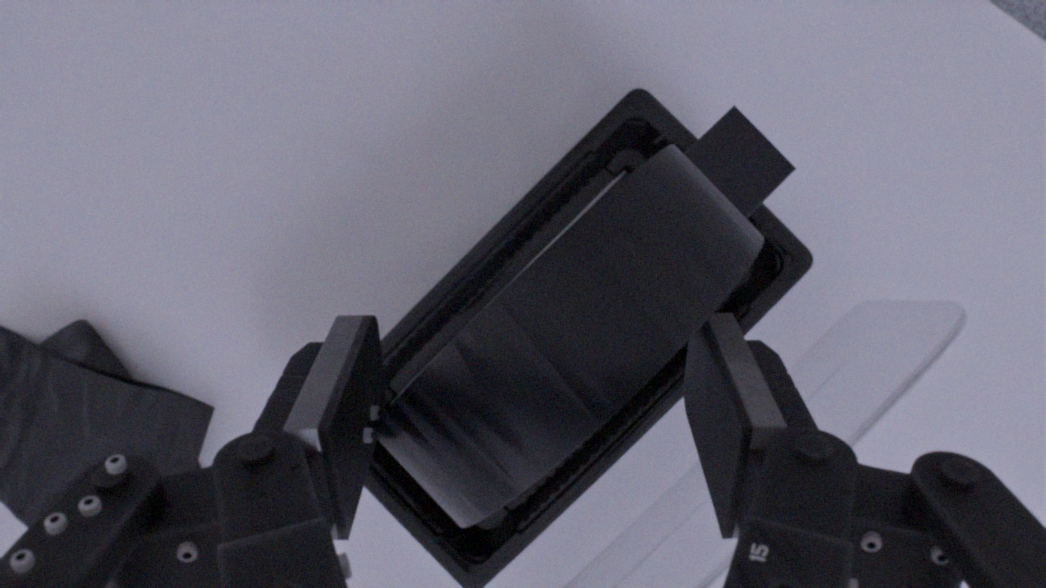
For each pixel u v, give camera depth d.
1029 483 0.366
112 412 0.385
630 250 0.114
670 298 0.114
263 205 0.402
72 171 0.412
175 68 0.408
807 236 0.378
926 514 0.088
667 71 0.386
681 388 0.350
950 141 0.373
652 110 0.354
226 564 0.073
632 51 0.388
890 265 0.375
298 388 0.120
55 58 0.415
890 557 0.092
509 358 0.112
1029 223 0.369
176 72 0.408
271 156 0.402
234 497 0.089
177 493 0.097
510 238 0.364
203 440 0.387
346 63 0.400
